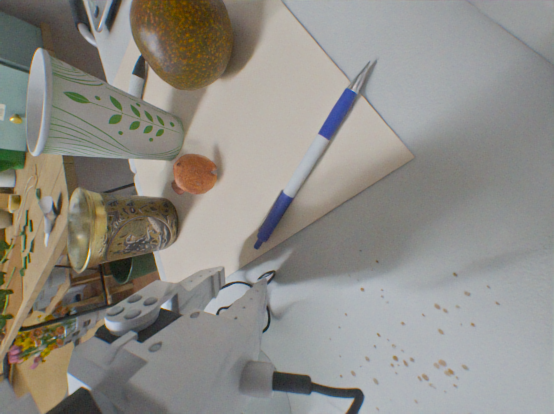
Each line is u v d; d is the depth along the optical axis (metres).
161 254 0.264
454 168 0.106
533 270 0.091
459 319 0.104
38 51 0.164
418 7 0.117
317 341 0.145
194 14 0.144
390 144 0.122
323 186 0.145
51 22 0.721
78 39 0.781
